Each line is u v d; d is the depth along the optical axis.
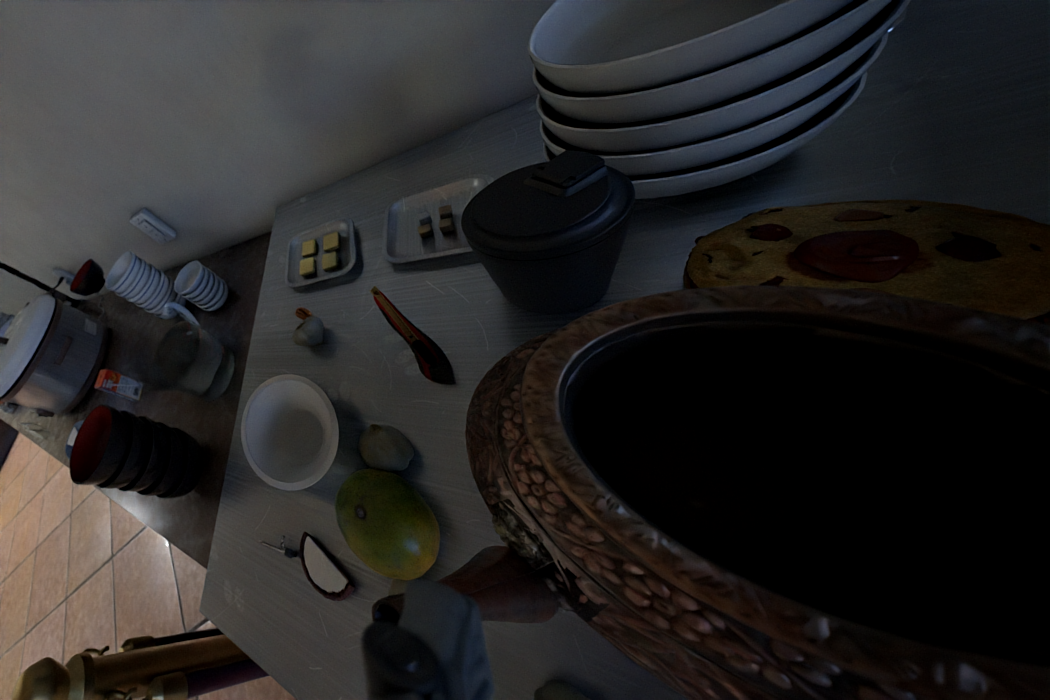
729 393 0.187
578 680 0.194
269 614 0.326
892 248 0.176
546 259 0.219
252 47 0.435
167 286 0.804
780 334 0.109
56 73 0.548
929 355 0.089
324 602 0.299
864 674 0.074
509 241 0.229
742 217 0.236
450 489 0.276
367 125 0.486
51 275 1.441
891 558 0.146
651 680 0.179
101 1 0.435
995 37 0.200
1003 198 0.175
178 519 0.537
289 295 0.529
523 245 0.223
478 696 0.058
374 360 0.377
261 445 0.389
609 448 0.217
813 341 0.105
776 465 0.174
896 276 0.174
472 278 0.345
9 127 0.692
